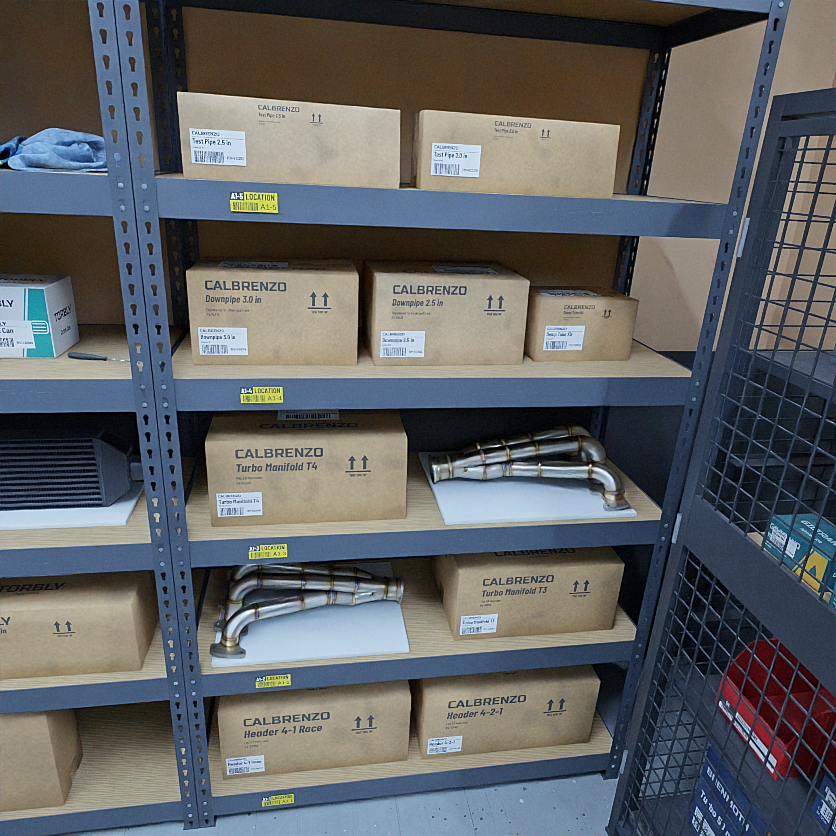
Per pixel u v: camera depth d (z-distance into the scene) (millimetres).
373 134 1263
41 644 1513
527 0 1449
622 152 1746
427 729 1834
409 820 1811
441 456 1722
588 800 1897
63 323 1431
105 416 1776
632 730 1662
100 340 1537
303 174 1265
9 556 1381
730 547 1241
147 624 1643
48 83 1473
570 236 1808
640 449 2109
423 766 1855
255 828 1767
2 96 1468
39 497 1500
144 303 1236
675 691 1589
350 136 1256
